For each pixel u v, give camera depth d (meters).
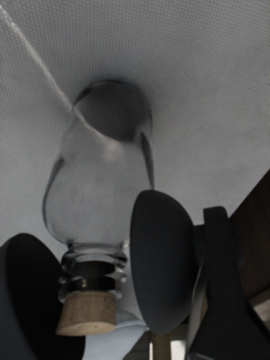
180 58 0.116
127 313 0.290
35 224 0.210
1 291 0.055
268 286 0.544
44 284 0.085
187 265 0.062
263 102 0.140
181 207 0.073
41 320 0.079
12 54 0.107
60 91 0.122
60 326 0.064
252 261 0.611
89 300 0.067
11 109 0.126
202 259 0.066
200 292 0.064
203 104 0.136
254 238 0.613
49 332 0.078
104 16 0.099
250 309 0.052
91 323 0.064
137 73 0.119
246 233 0.649
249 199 0.652
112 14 0.099
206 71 0.122
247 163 0.178
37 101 0.124
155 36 0.107
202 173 0.182
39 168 0.160
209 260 0.057
